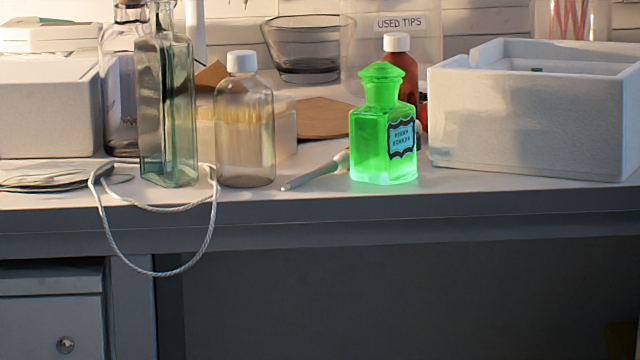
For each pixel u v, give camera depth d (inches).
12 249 54.39
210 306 83.55
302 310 83.57
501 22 81.48
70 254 54.41
